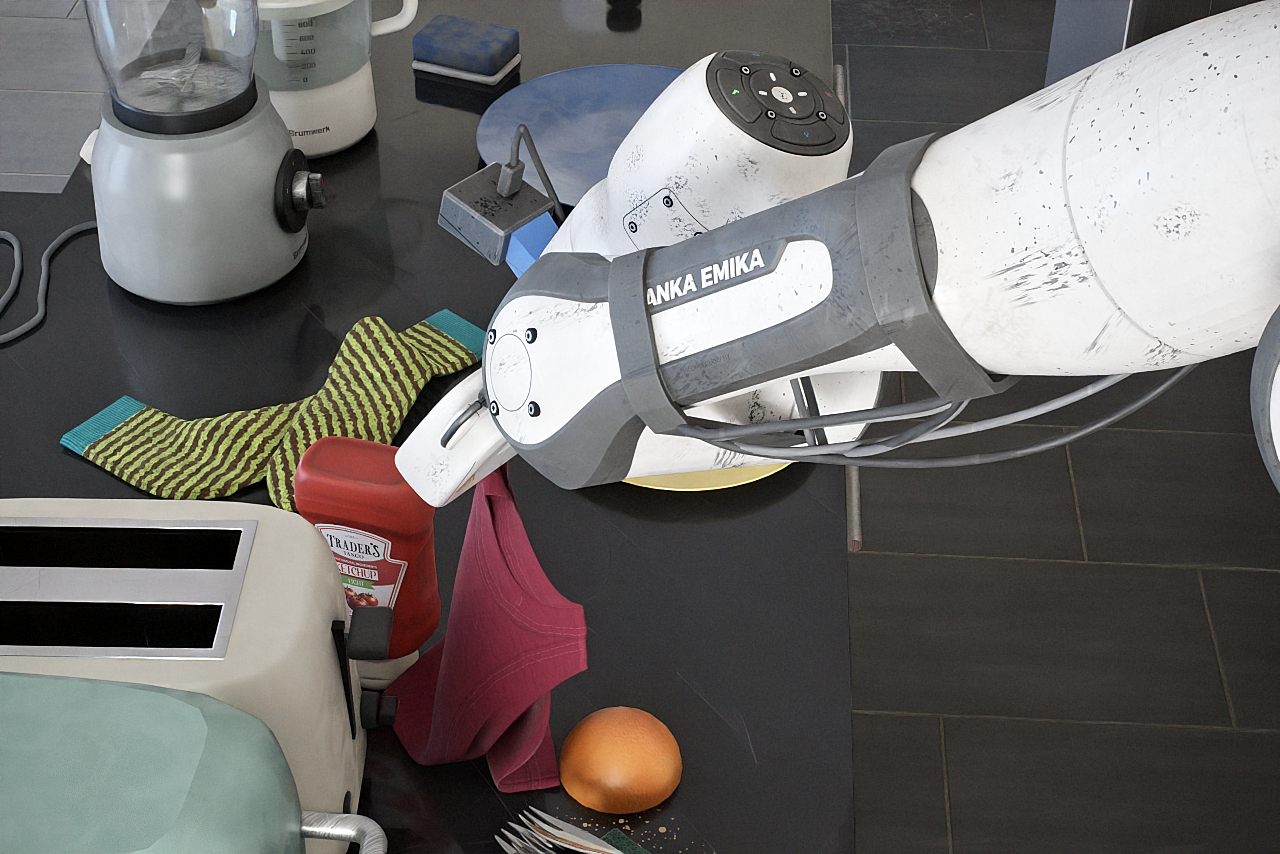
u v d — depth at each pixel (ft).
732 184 2.890
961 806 7.927
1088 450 9.741
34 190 11.615
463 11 6.800
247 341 5.254
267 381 5.115
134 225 5.214
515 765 3.988
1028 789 8.000
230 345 5.240
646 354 2.574
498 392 2.807
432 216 5.752
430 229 5.696
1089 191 2.157
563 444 2.737
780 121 2.866
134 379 5.118
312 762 3.557
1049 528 9.276
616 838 3.810
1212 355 2.247
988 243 2.266
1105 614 8.815
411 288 5.457
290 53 5.729
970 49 13.098
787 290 2.406
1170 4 10.808
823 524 4.683
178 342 5.249
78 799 2.494
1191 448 9.759
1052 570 9.044
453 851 3.897
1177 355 2.246
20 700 2.630
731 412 2.807
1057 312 2.249
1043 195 2.215
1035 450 2.648
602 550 4.605
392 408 4.941
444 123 6.184
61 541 3.735
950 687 8.453
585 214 3.164
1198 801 7.952
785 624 4.413
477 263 5.558
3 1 13.587
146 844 2.437
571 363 2.692
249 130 5.189
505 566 3.793
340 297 5.420
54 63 12.870
